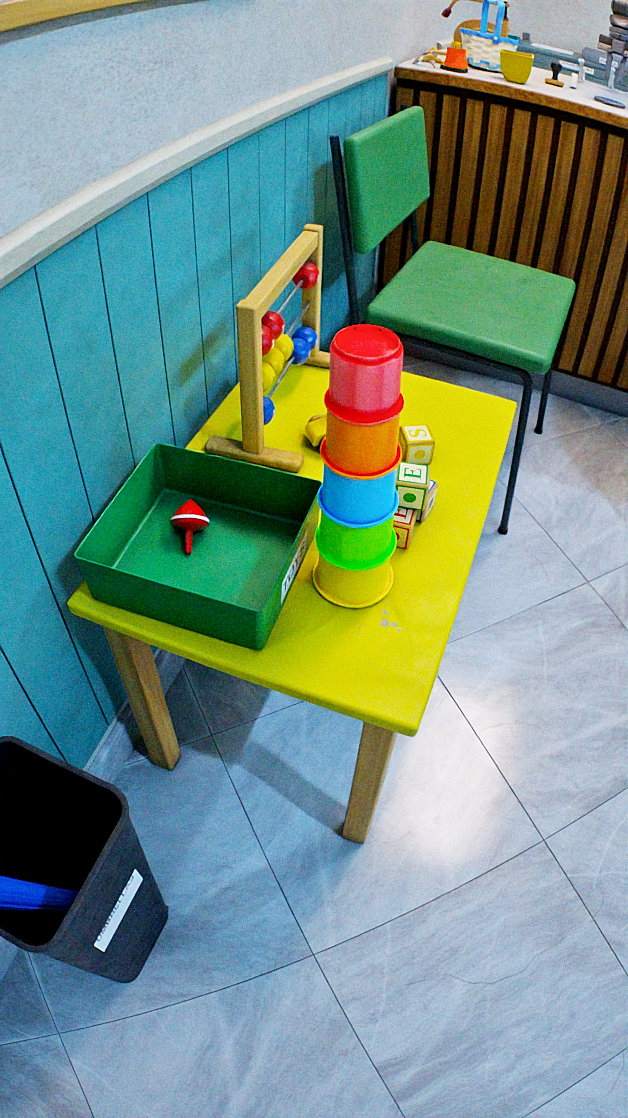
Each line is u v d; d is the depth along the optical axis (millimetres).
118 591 828
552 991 944
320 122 1224
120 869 734
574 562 1596
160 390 1003
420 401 1164
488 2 1518
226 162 952
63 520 861
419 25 1635
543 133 1493
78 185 680
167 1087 830
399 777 1236
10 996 911
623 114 1367
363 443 695
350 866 1120
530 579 1559
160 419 1030
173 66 740
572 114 1430
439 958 1003
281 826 1169
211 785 1218
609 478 1804
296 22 982
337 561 826
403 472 906
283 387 1181
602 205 1567
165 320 951
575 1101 791
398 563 921
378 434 690
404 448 1031
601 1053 846
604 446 1897
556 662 1407
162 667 1288
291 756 1263
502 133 1538
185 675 1375
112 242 770
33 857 876
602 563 1596
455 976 979
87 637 1002
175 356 1013
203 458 937
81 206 674
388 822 1176
